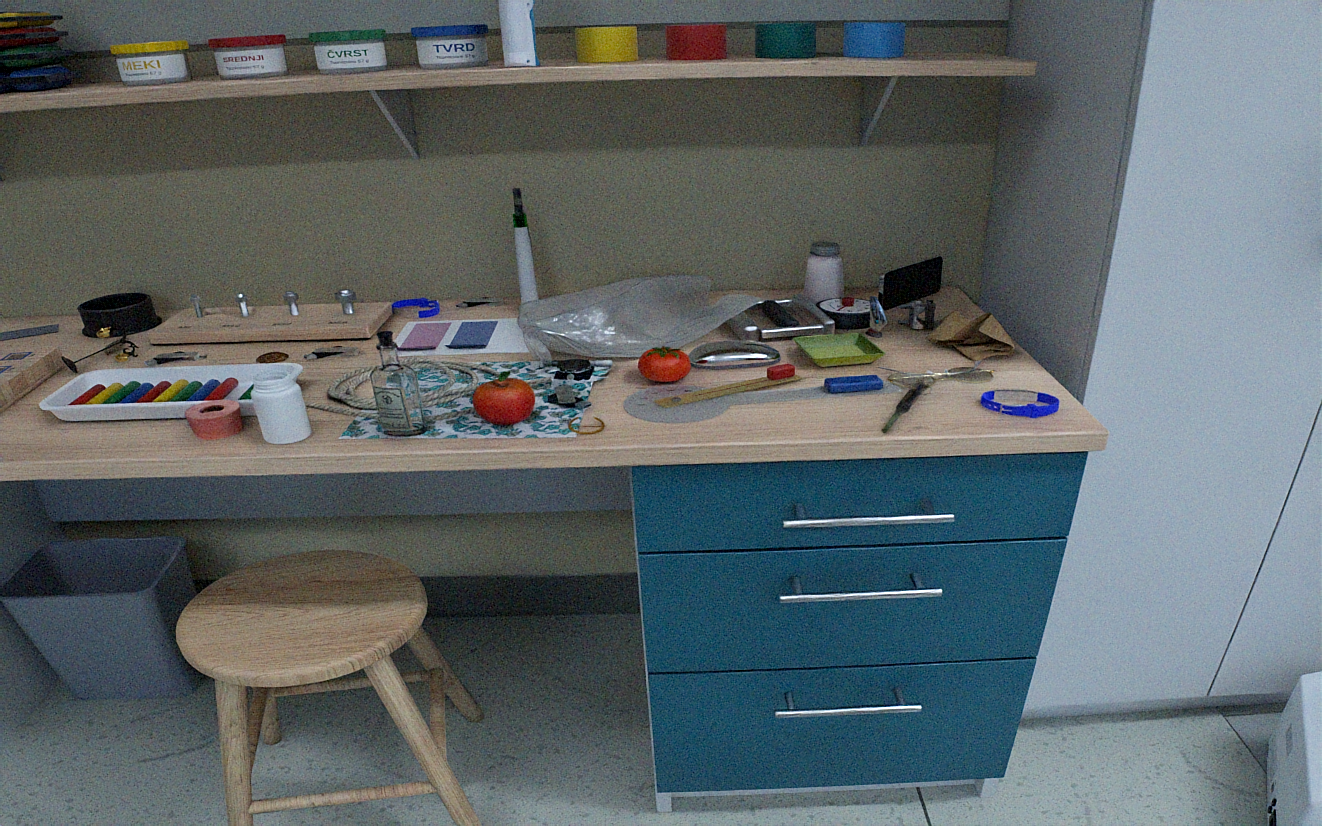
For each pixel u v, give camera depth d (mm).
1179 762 1415
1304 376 1142
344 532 1744
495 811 1371
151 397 1110
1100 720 1512
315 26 1280
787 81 1338
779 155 1396
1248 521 1261
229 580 1256
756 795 1392
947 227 1460
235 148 1367
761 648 1163
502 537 1757
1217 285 1074
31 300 1485
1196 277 1069
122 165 1374
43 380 1208
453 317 1410
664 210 1437
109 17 1262
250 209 1418
